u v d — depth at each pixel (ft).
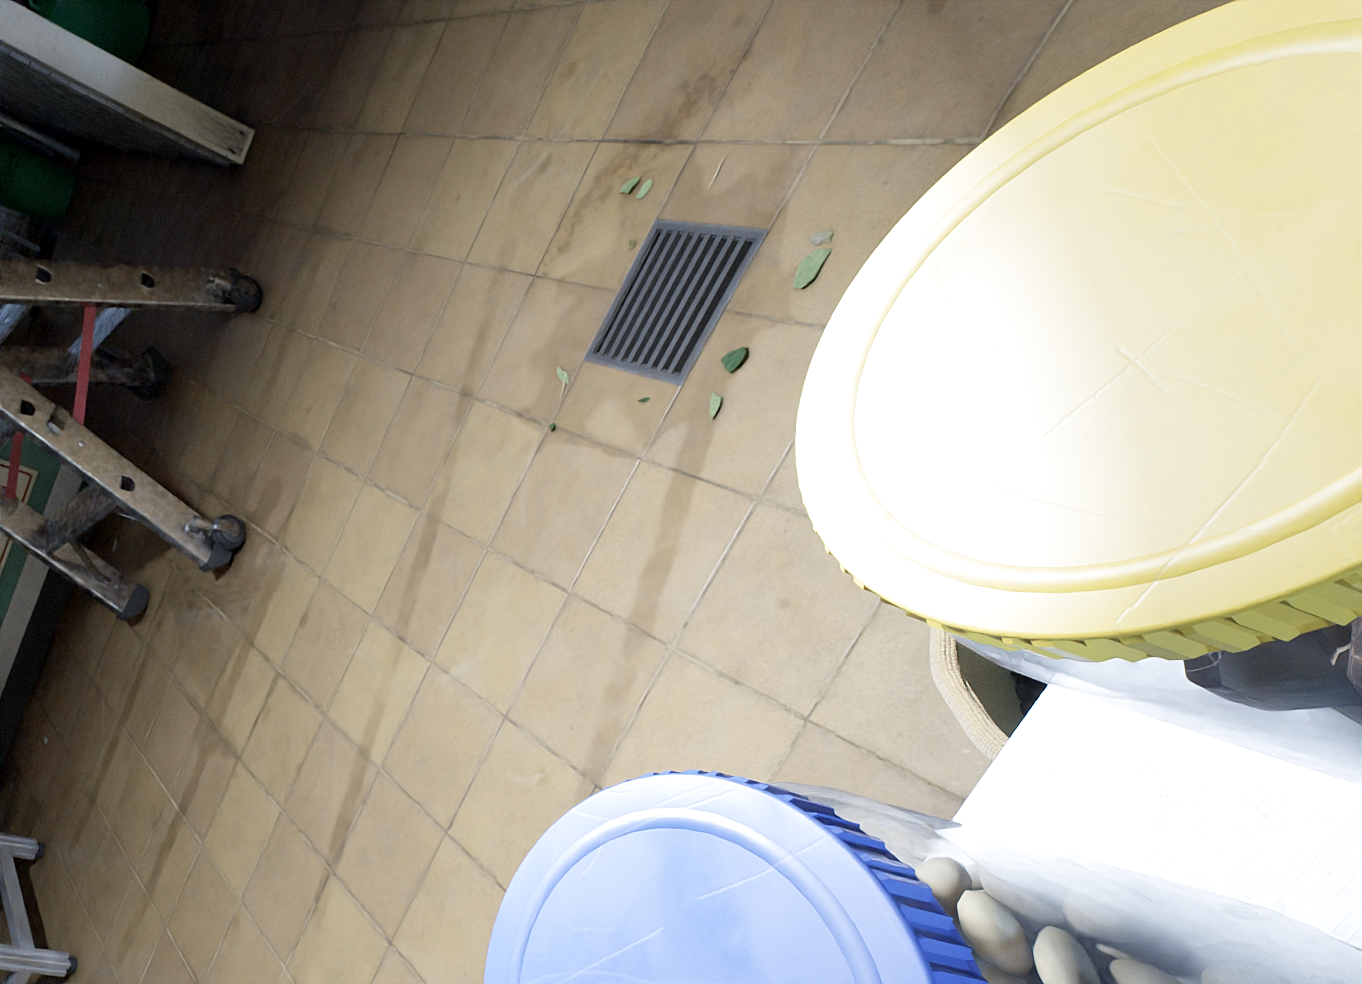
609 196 6.072
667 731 4.995
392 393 7.287
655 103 5.969
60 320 13.327
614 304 5.844
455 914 5.801
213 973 7.542
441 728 6.183
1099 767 1.208
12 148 13.595
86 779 9.906
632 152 6.015
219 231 10.091
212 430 9.340
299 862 7.001
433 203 7.398
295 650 7.558
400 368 7.277
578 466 5.783
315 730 7.162
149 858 8.625
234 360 9.285
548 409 6.059
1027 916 1.013
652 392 5.504
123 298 8.630
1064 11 4.442
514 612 5.917
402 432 7.099
